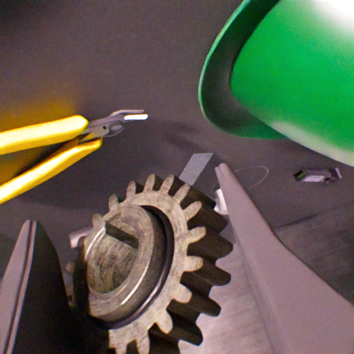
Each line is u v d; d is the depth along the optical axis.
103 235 0.129
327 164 0.606
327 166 0.612
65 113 0.371
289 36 0.330
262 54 0.346
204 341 0.722
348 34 0.312
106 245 0.130
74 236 0.543
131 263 0.136
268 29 0.336
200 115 0.428
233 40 0.348
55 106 0.361
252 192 0.610
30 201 0.465
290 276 0.096
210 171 0.526
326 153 0.379
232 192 0.115
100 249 0.130
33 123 0.370
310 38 0.323
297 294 0.093
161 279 0.114
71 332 0.128
